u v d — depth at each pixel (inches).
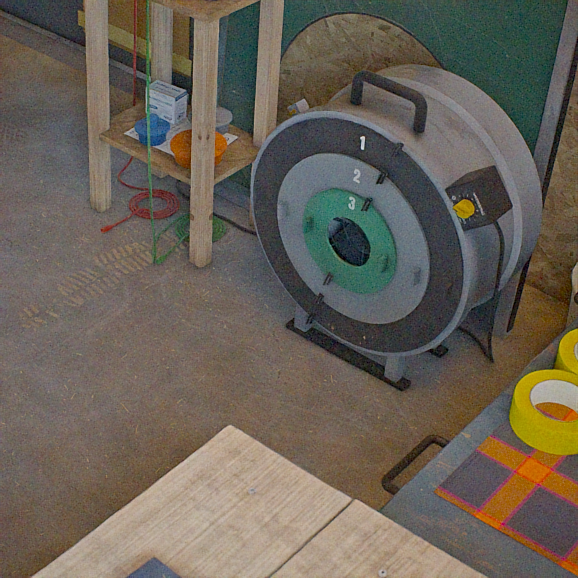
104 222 113.88
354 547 46.74
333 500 48.58
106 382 96.85
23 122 127.34
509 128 92.08
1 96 131.47
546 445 60.74
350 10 101.80
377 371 99.00
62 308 103.72
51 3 140.87
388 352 96.01
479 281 90.51
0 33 143.41
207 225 107.10
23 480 88.06
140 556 45.75
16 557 82.38
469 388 98.69
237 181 117.97
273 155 94.21
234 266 109.68
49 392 95.53
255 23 108.85
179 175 105.42
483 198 84.00
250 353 100.59
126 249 110.77
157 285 106.92
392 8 99.32
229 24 110.90
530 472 59.88
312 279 97.38
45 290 105.49
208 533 46.87
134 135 109.93
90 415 93.82
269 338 102.21
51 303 104.15
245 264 110.00
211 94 99.32
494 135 90.47
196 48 96.90
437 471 59.72
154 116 108.03
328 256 94.65
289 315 104.72
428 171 85.51
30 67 136.94
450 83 92.82
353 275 93.84
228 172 106.28
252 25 109.15
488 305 104.84
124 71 137.11
